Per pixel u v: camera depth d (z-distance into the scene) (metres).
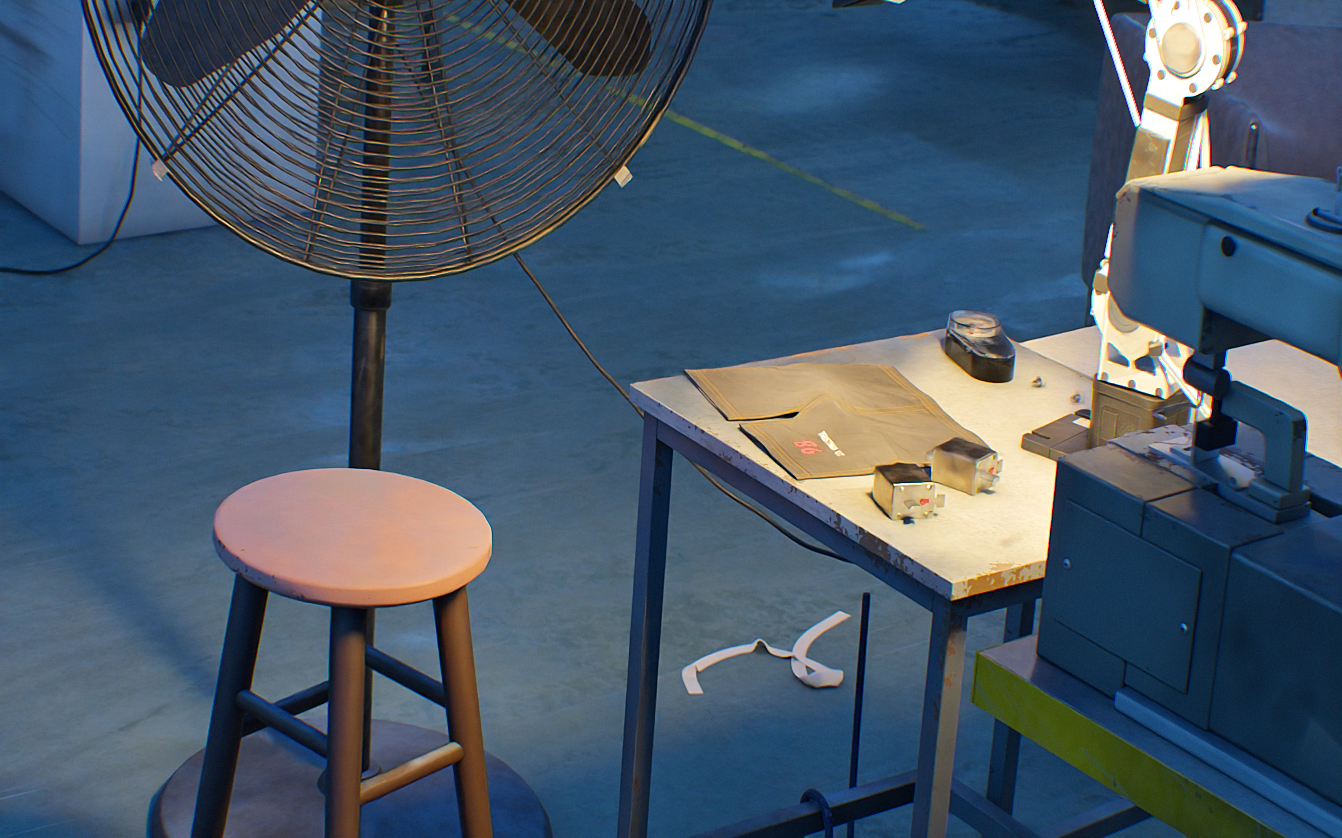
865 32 8.322
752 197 6.602
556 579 4.504
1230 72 2.681
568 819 3.783
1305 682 2.100
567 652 4.260
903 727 4.126
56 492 4.637
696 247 6.202
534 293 5.810
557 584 4.486
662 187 6.611
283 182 3.251
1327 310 2.098
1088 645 2.285
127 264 5.754
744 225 6.388
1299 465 2.226
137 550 4.455
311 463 4.857
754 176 6.770
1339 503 2.251
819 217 6.501
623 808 3.004
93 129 5.788
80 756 3.809
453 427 5.074
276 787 3.667
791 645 4.354
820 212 6.540
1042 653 2.331
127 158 5.858
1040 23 8.681
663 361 5.499
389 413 5.110
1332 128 4.926
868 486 2.687
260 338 5.415
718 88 7.532
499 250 3.381
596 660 4.244
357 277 3.331
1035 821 3.890
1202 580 2.174
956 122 7.435
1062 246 6.471
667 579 4.543
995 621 4.503
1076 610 2.289
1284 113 4.910
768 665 4.281
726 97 7.450
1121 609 2.247
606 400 5.272
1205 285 2.198
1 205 6.050
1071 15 8.839
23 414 4.942
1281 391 3.053
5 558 4.377
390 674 3.019
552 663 4.221
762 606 4.479
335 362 5.329
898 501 2.611
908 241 6.391
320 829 3.577
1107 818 3.400
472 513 2.947
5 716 3.893
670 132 7.072
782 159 6.934
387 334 5.500
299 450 4.907
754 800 3.880
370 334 3.486
